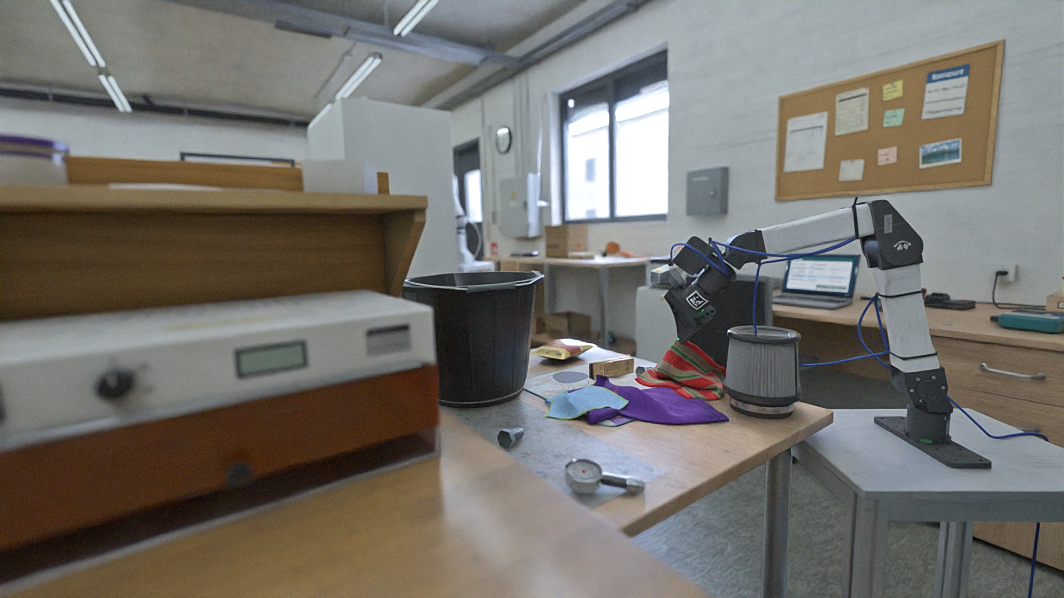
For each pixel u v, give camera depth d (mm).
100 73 4556
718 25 2971
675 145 3325
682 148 3280
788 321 2631
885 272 833
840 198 2500
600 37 3819
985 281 2064
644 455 751
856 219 830
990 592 1380
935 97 2131
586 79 4087
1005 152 1974
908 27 2197
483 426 882
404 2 3844
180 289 603
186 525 395
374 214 738
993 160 2006
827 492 1921
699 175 3087
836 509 1805
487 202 5590
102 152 5967
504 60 4474
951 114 2092
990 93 1985
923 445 841
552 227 3752
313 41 4547
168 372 371
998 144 1989
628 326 3877
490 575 332
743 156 2920
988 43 1971
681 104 3252
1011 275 1958
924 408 844
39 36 4272
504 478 464
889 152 2293
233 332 395
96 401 347
